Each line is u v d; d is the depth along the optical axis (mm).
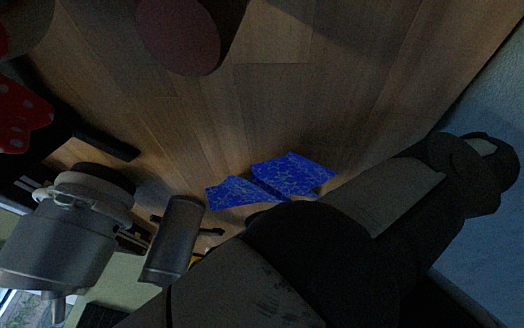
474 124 114
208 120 153
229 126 155
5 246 179
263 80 119
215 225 380
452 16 79
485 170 52
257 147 171
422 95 111
